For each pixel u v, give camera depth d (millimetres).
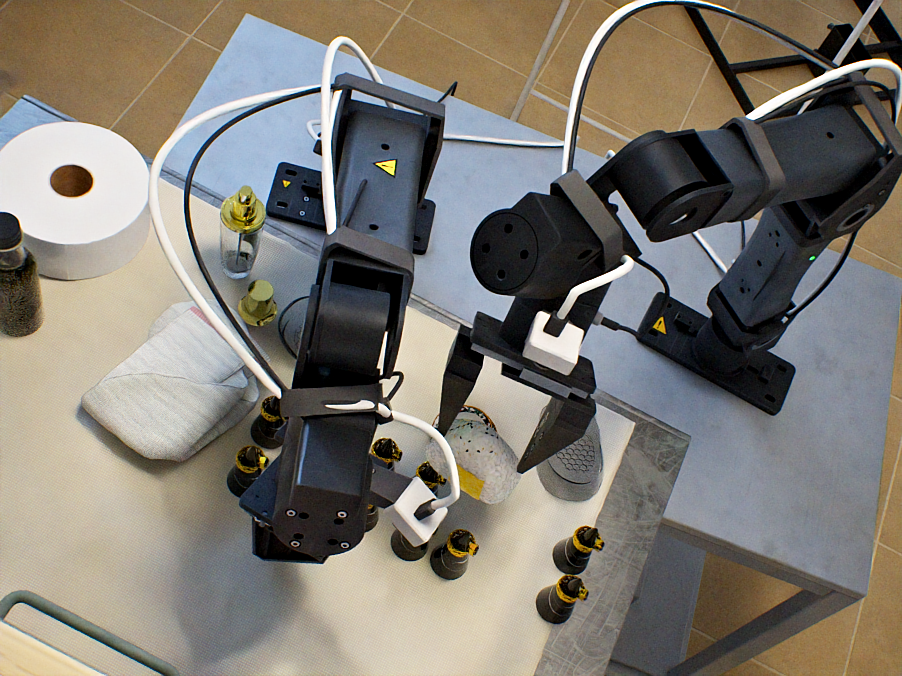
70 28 2273
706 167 862
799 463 1298
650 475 1135
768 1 2821
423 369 1130
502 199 1380
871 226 2532
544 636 1027
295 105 1374
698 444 1278
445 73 2452
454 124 1419
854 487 1300
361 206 800
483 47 2516
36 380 1029
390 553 1029
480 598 1028
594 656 1030
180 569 979
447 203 1357
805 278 1434
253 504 827
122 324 1076
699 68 2647
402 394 1111
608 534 1092
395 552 1027
